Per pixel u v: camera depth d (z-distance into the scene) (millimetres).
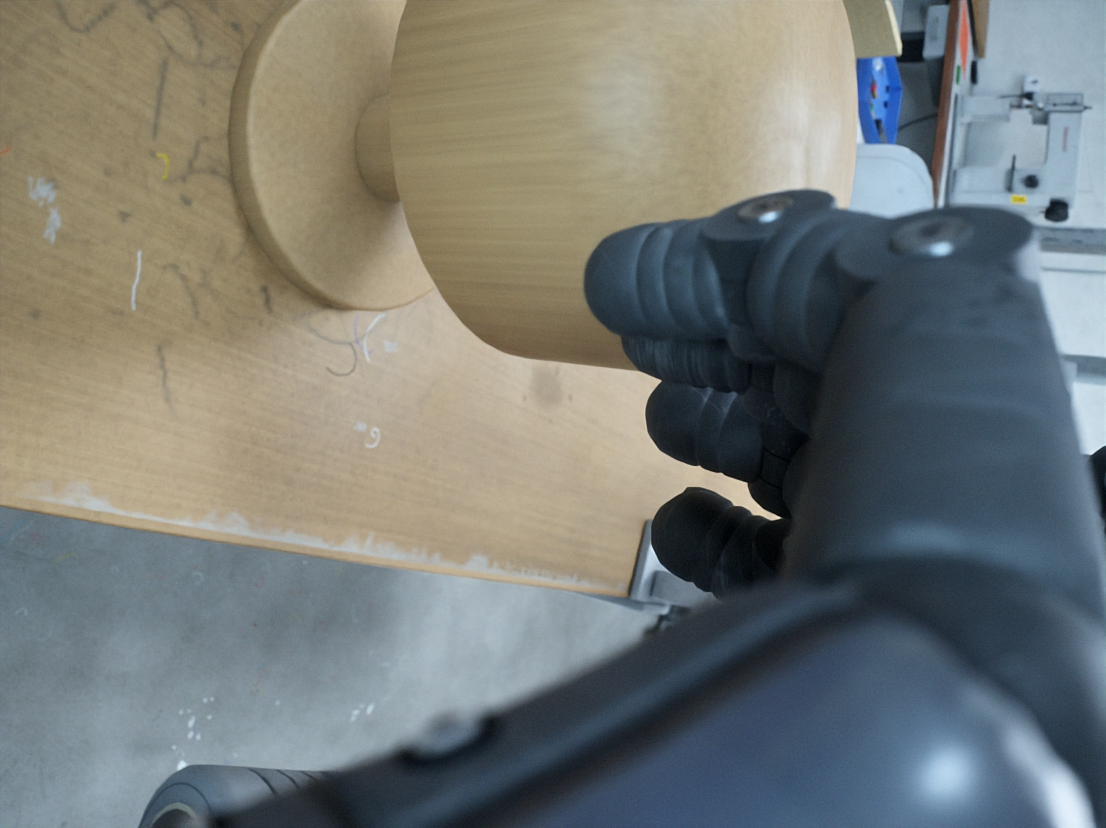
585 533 603
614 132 207
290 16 311
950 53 2631
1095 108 2842
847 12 1024
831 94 242
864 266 53
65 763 1125
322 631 1547
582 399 573
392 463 419
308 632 1516
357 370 390
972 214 55
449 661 1904
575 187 217
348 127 338
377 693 1703
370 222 358
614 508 637
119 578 1176
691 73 203
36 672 1077
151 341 298
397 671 1749
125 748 1210
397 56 240
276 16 314
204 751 1341
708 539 117
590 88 206
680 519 120
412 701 1806
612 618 2613
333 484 386
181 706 1293
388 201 363
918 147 3193
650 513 696
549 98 211
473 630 1970
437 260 261
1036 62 3003
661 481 706
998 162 3004
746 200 77
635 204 215
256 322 337
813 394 84
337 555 394
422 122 237
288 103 315
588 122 209
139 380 296
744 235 68
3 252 247
